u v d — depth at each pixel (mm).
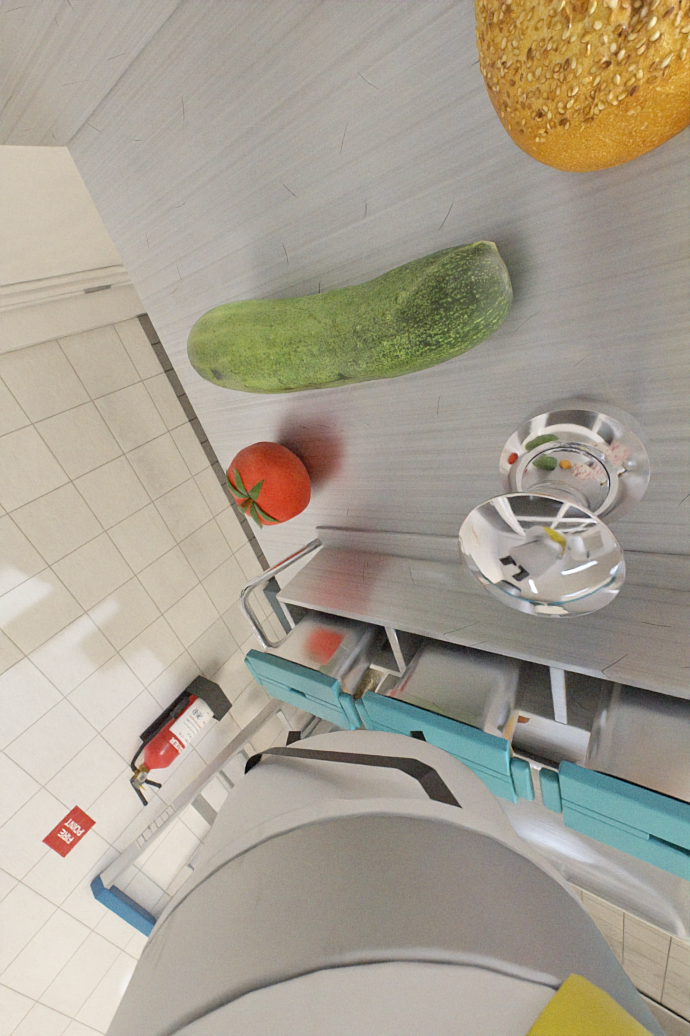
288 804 85
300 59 162
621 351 159
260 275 224
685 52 97
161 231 244
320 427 262
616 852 344
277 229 205
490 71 119
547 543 127
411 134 156
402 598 246
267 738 2163
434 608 231
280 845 58
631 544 198
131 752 1603
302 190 189
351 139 168
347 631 251
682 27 94
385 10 142
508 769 167
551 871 63
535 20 103
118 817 1576
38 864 1377
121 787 1579
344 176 176
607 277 149
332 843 56
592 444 163
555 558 127
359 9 145
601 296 153
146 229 249
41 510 1331
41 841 1380
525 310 168
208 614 1842
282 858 56
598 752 157
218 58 177
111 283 1325
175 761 1753
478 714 182
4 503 1256
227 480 273
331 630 255
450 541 251
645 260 142
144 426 1575
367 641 249
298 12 154
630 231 140
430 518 255
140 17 172
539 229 152
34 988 1387
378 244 184
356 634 248
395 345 163
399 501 260
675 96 104
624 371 162
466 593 233
